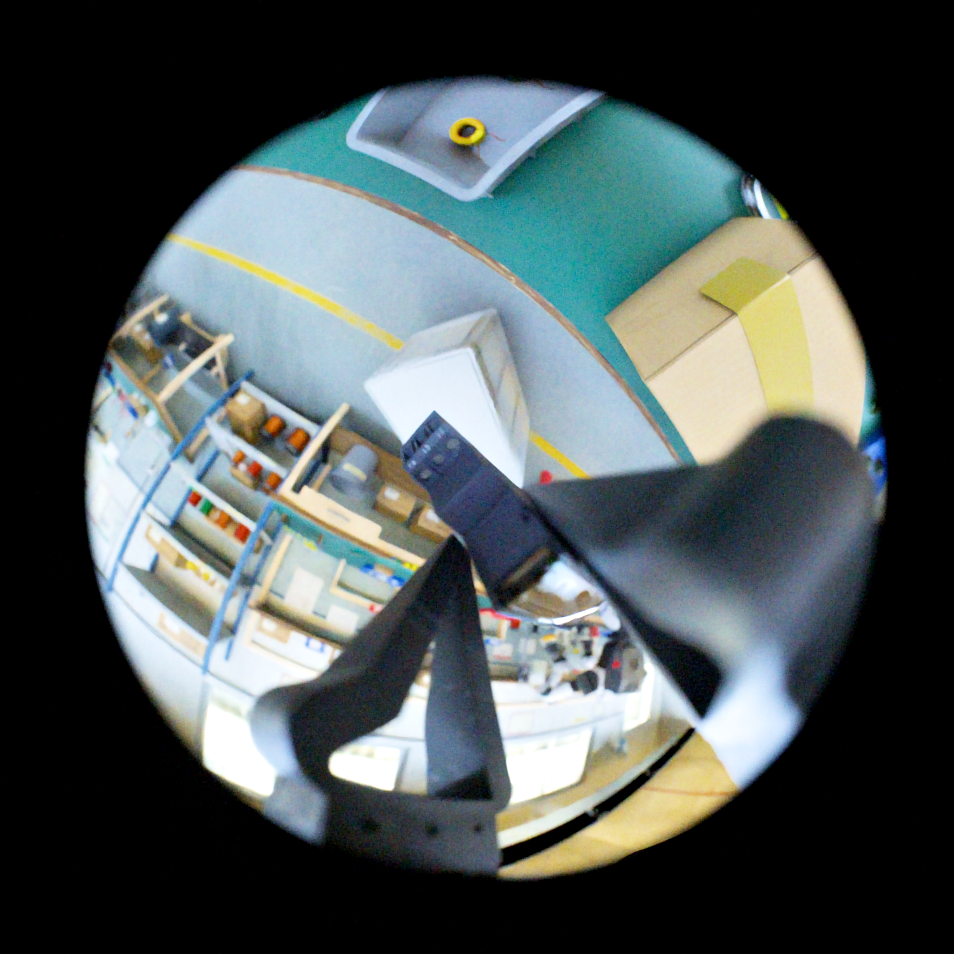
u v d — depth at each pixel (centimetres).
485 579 6.3
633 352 14.5
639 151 6.2
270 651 101.9
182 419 104.7
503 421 84.1
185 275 50.5
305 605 131.4
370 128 5.1
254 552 114.7
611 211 12.1
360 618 150.7
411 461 8.7
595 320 21.2
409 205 14.2
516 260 18.1
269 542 123.3
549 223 14.6
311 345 106.2
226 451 119.0
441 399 73.9
